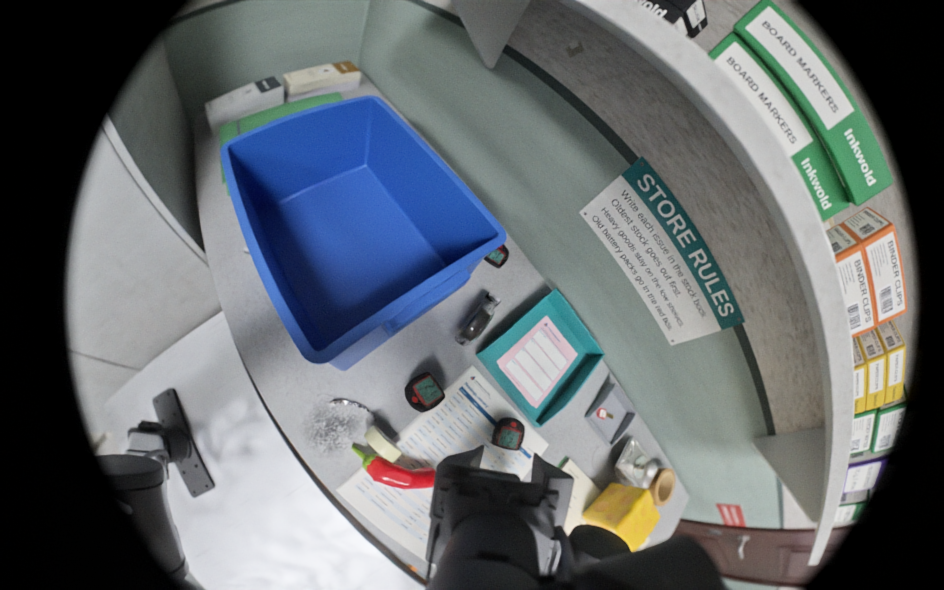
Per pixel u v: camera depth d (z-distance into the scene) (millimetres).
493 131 445
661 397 480
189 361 260
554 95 326
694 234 293
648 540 403
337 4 344
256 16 219
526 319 490
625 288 432
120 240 124
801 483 158
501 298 491
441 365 401
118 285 146
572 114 327
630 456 441
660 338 422
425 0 320
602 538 147
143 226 159
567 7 214
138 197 127
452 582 64
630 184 328
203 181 297
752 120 64
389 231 439
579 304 534
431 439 352
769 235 210
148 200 147
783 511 263
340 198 419
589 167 362
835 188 62
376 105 334
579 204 413
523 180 467
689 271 324
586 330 491
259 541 204
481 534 103
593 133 325
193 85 233
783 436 258
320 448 281
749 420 322
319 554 245
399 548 262
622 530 292
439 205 374
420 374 358
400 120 328
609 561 64
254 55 316
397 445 329
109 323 142
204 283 361
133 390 165
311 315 337
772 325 247
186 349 263
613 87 261
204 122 313
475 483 145
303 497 283
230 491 220
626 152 307
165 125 170
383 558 288
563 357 491
